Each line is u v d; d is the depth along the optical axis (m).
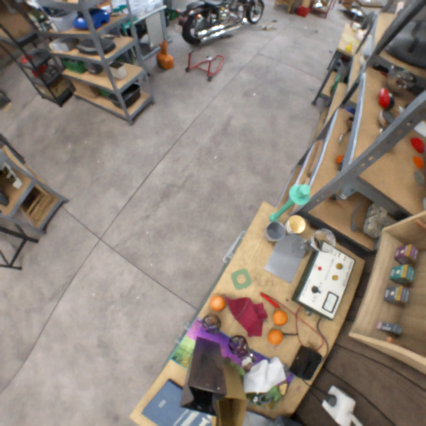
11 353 1.350
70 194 1.978
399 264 0.554
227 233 1.827
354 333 0.474
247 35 3.136
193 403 0.397
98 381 1.330
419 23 0.810
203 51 2.890
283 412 0.621
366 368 0.496
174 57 2.832
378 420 0.394
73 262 1.722
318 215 0.917
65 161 2.135
